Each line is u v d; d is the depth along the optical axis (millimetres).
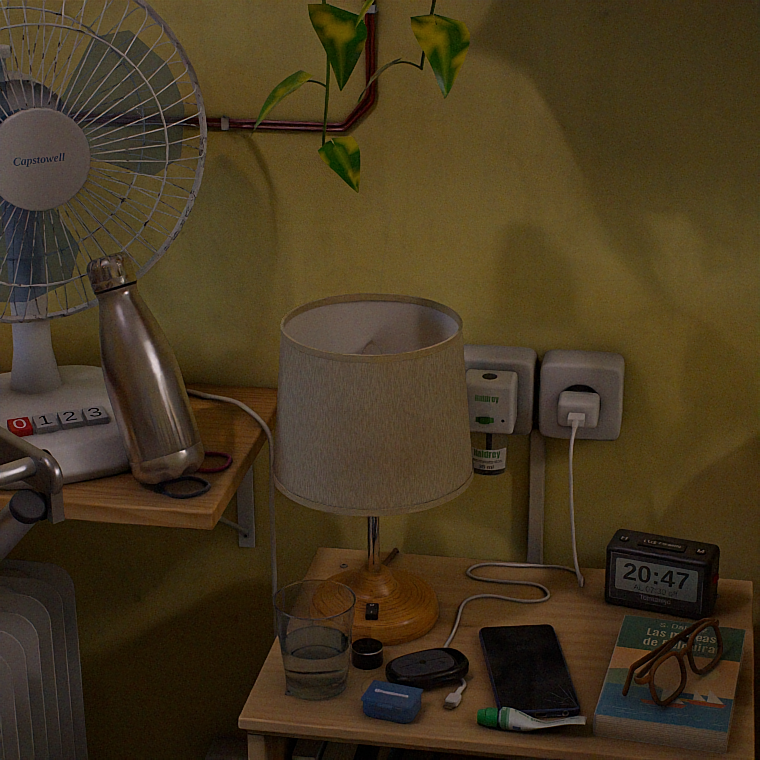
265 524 1981
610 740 1582
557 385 1815
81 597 2059
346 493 1640
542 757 1577
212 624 2041
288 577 2000
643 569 1774
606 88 1736
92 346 1938
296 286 1870
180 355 1923
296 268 1862
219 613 2034
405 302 1746
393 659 1676
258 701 1644
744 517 1875
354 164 1509
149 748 2120
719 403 1833
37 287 1766
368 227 1832
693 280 1790
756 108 1717
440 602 1811
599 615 1785
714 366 1820
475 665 1699
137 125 1836
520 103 1756
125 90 1824
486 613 1790
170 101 1820
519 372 1817
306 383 1629
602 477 1887
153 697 2092
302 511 1966
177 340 1917
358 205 1825
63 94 1706
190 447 1664
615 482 1886
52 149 1622
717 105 1722
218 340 1909
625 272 1800
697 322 1806
